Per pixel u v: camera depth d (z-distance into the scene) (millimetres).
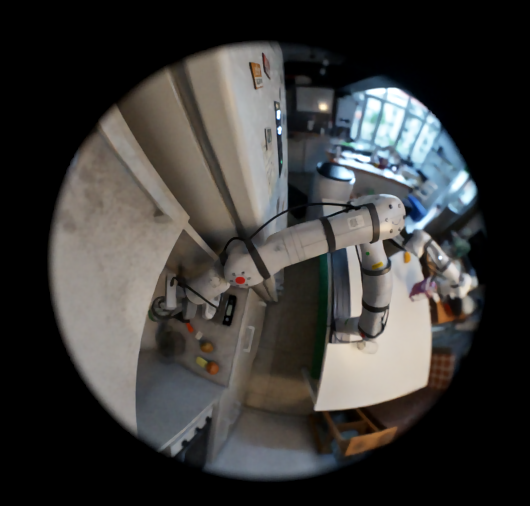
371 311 281
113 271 84
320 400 453
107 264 76
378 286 245
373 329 299
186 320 295
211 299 315
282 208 615
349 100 1072
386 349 514
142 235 120
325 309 1143
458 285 164
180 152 122
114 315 80
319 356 947
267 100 141
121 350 78
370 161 1438
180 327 615
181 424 146
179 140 104
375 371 466
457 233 881
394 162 1071
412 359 414
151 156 118
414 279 670
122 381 61
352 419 509
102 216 63
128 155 53
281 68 155
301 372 1063
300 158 2290
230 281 217
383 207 157
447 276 213
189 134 99
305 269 1603
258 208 224
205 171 154
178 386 324
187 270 572
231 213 251
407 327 534
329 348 600
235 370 525
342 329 531
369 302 282
